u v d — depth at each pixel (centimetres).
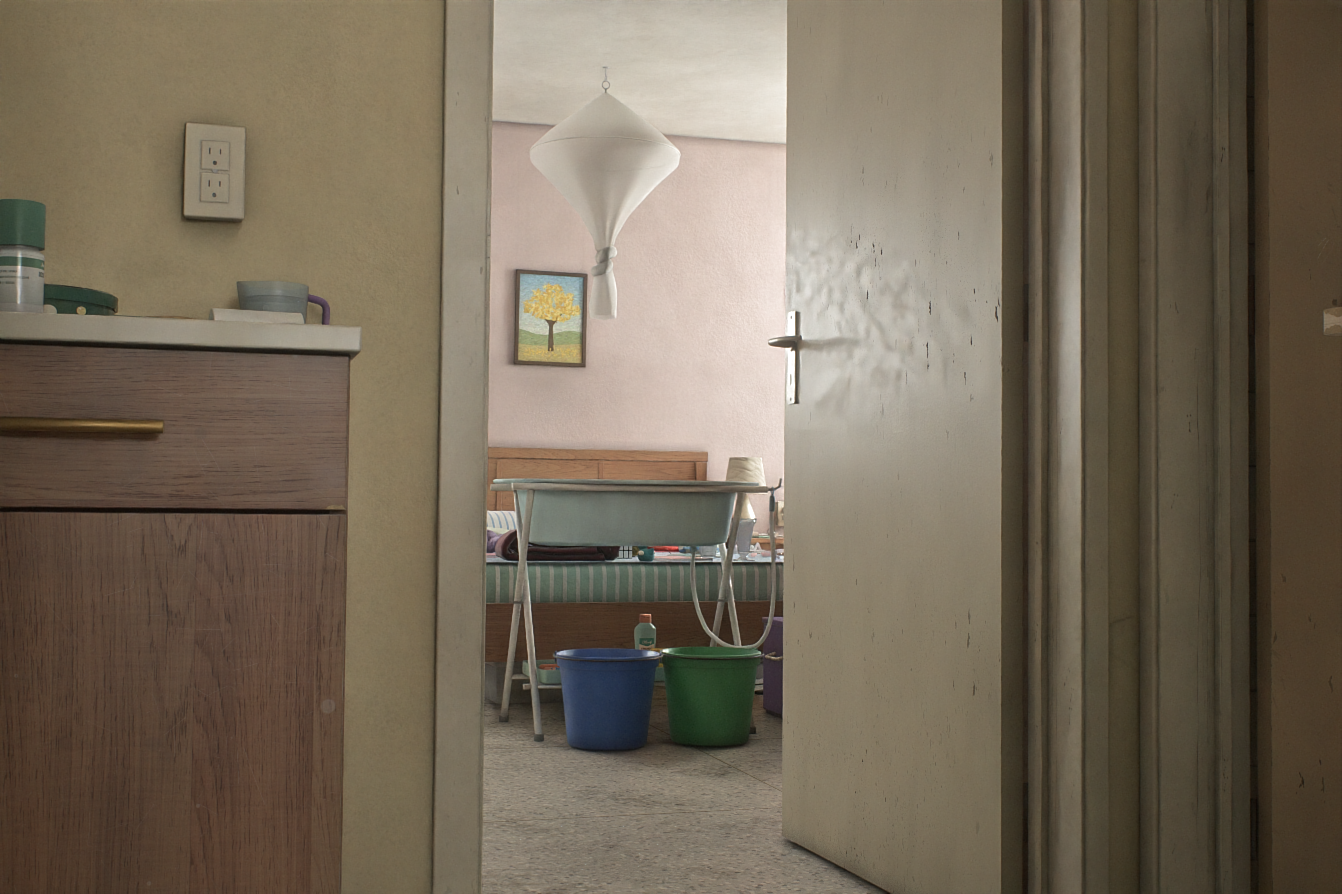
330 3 199.2
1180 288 229.0
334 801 147.0
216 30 195.0
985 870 244.2
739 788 379.9
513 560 521.6
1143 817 227.9
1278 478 227.7
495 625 502.6
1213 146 231.2
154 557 143.1
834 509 300.8
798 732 315.0
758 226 745.7
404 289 200.7
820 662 305.5
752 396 742.0
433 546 200.7
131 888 141.6
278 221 196.5
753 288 744.0
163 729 142.8
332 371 148.3
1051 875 233.6
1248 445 231.6
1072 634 229.3
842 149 300.7
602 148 592.2
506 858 302.4
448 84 202.1
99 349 142.3
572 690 437.3
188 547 144.0
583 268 720.1
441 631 199.4
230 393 145.5
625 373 724.3
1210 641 228.5
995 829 241.6
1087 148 229.2
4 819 138.7
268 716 145.5
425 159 202.1
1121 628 229.4
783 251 749.0
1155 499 227.3
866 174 290.3
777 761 420.8
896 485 276.0
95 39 190.9
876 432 284.1
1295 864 226.0
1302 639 227.5
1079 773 226.7
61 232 189.0
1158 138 229.0
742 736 447.8
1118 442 230.3
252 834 144.8
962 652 252.5
